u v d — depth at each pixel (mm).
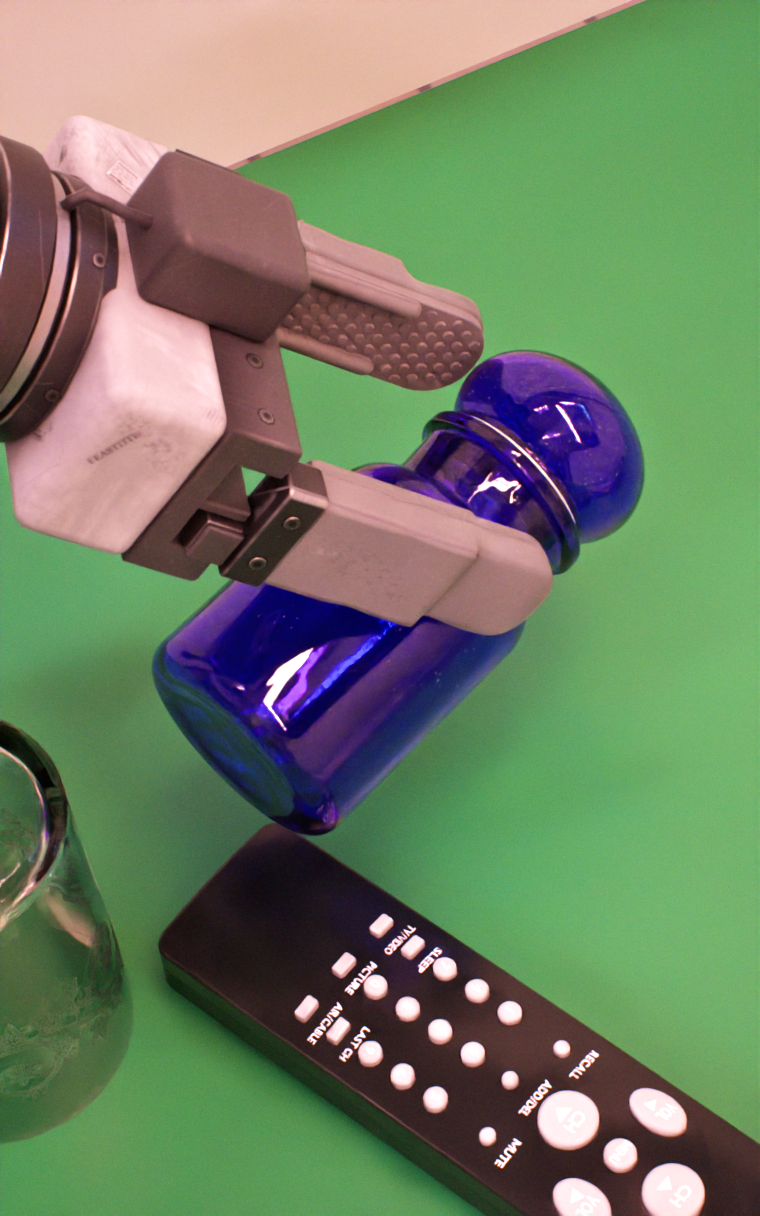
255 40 966
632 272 966
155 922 844
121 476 710
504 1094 781
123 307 710
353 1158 800
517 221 981
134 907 847
